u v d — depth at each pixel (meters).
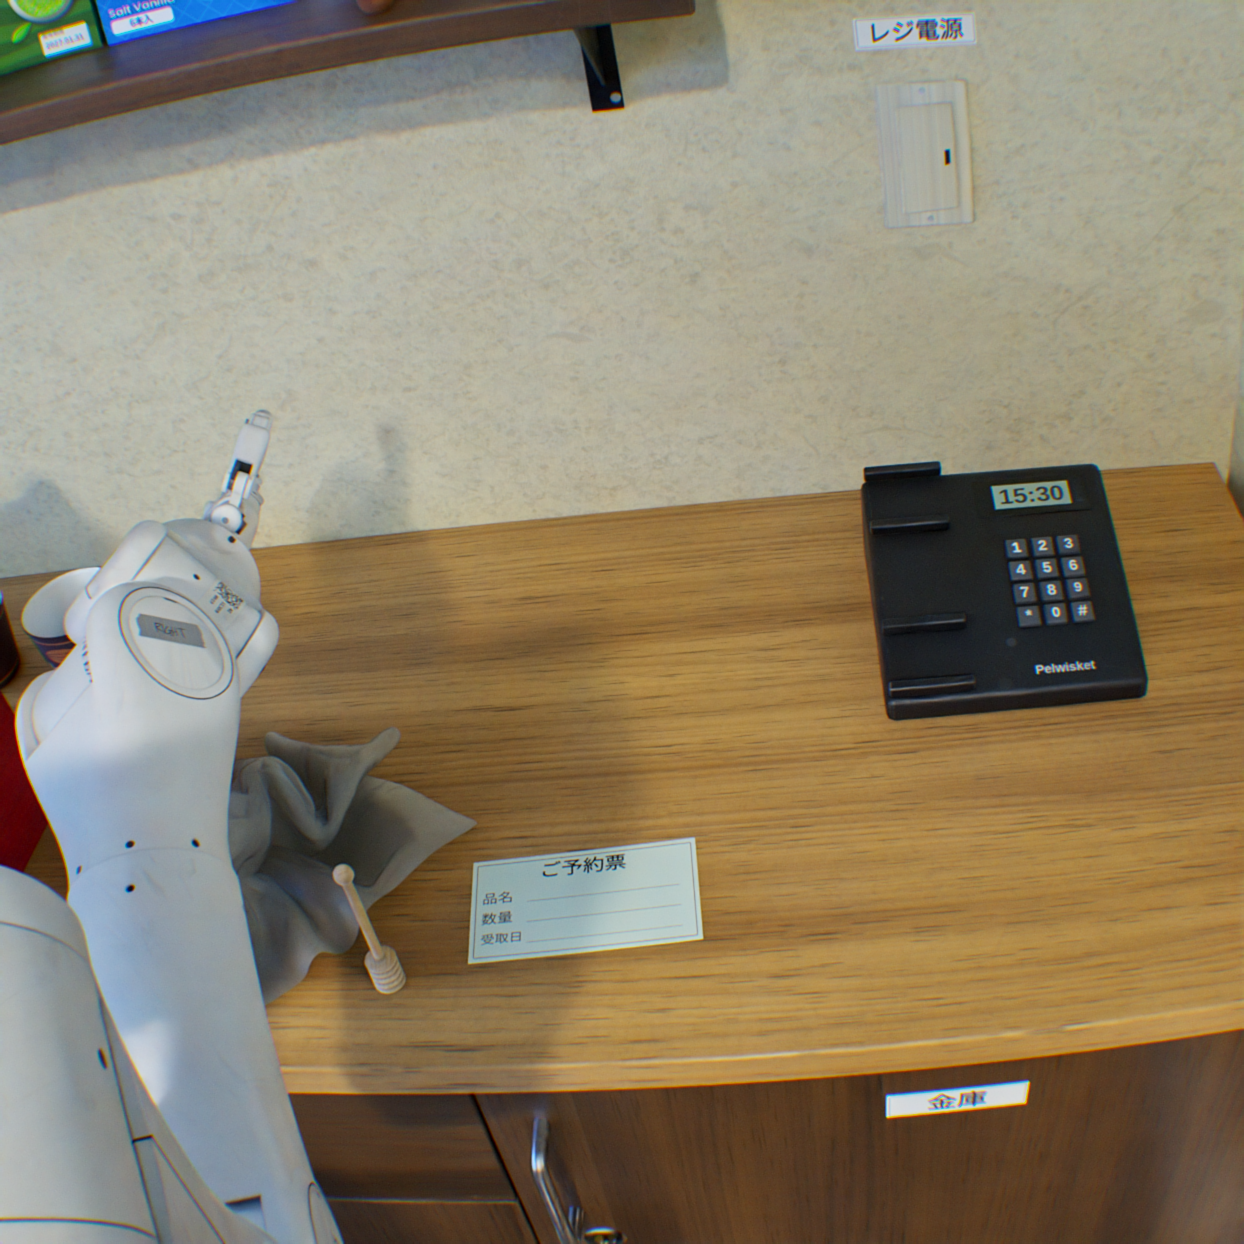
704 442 1.213
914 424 1.189
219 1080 0.528
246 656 0.728
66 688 0.660
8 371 1.194
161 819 0.608
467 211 1.088
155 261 1.123
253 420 0.872
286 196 1.084
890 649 1.023
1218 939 0.818
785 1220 0.973
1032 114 1.005
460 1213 0.988
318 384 1.194
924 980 0.840
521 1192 0.960
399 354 1.173
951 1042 0.805
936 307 1.118
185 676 0.658
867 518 1.091
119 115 1.039
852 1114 0.873
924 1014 0.821
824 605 1.120
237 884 0.625
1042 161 1.029
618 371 1.174
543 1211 0.978
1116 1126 0.883
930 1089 0.852
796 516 1.213
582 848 0.967
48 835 1.051
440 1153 0.930
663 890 0.927
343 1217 1.008
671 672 1.088
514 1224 0.995
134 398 1.209
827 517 1.205
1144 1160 0.915
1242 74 0.961
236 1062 0.537
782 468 1.225
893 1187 0.937
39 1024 0.279
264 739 1.100
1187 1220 0.983
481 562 1.231
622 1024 0.852
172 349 1.176
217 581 0.745
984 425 1.185
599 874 0.946
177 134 1.050
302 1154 0.542
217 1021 0.550
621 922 0.912
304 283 1.133
